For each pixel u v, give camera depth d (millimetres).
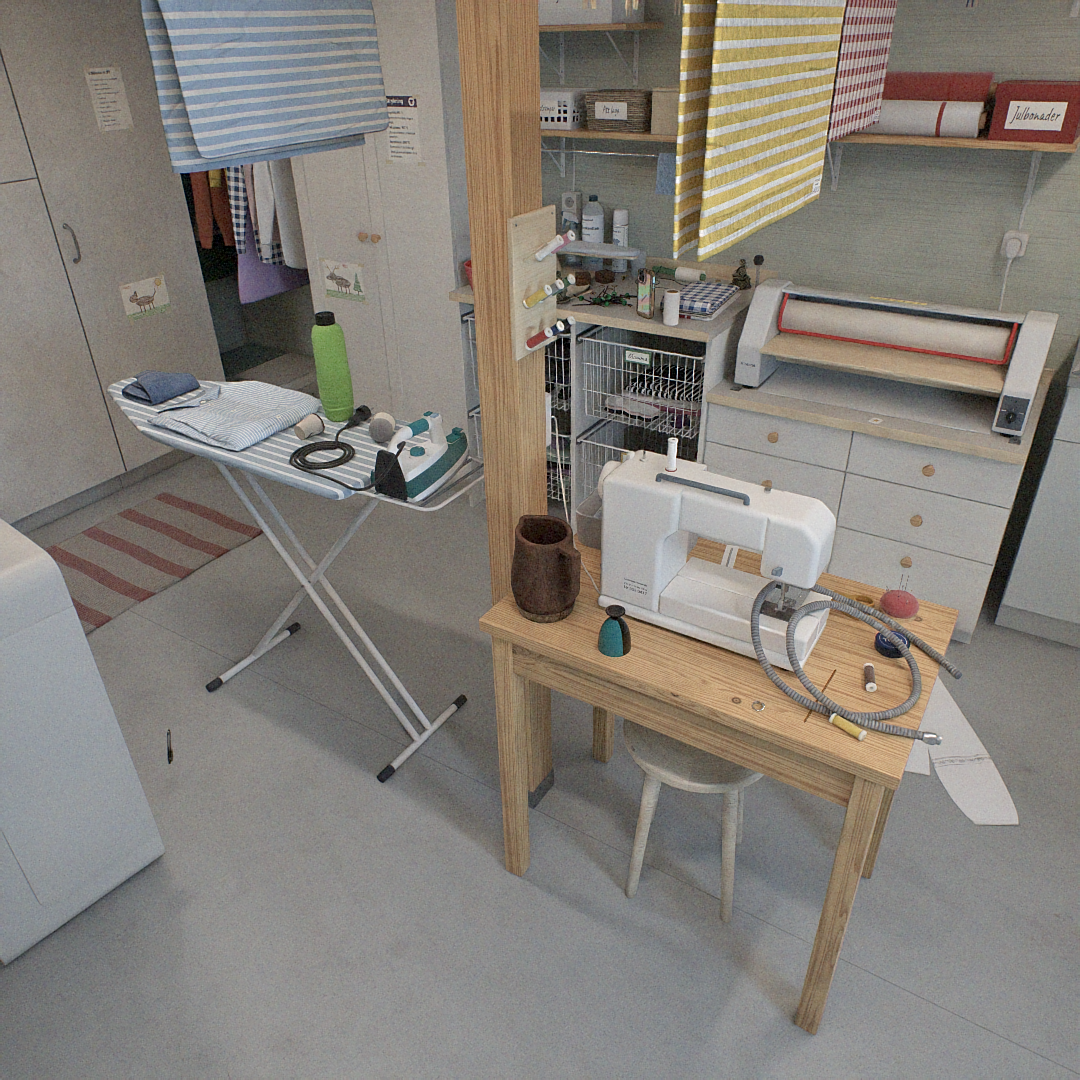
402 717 2347
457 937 1868
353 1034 1692
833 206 2818
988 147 2329
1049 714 2416
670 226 3152
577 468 3167
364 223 3182
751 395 2677
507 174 1396
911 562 2585
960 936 1841
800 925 1873
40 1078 1632
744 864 2013
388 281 3247
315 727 2442
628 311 2800
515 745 1777
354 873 2016
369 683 2601
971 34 2415
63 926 1912
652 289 2660
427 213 3016
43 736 1690
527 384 1606
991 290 2678
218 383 2378
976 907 1900
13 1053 1673
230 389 2285
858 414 2531
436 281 3132
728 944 1839
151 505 3597
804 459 2652
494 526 1785
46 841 1769
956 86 2370
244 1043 1681
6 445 3209
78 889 1873
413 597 2988
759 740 1410
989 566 2487
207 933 1890
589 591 1706
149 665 2699
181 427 2069
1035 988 1738
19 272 3087
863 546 2676
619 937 1859
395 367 3432
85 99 3122
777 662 1473
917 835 2071
